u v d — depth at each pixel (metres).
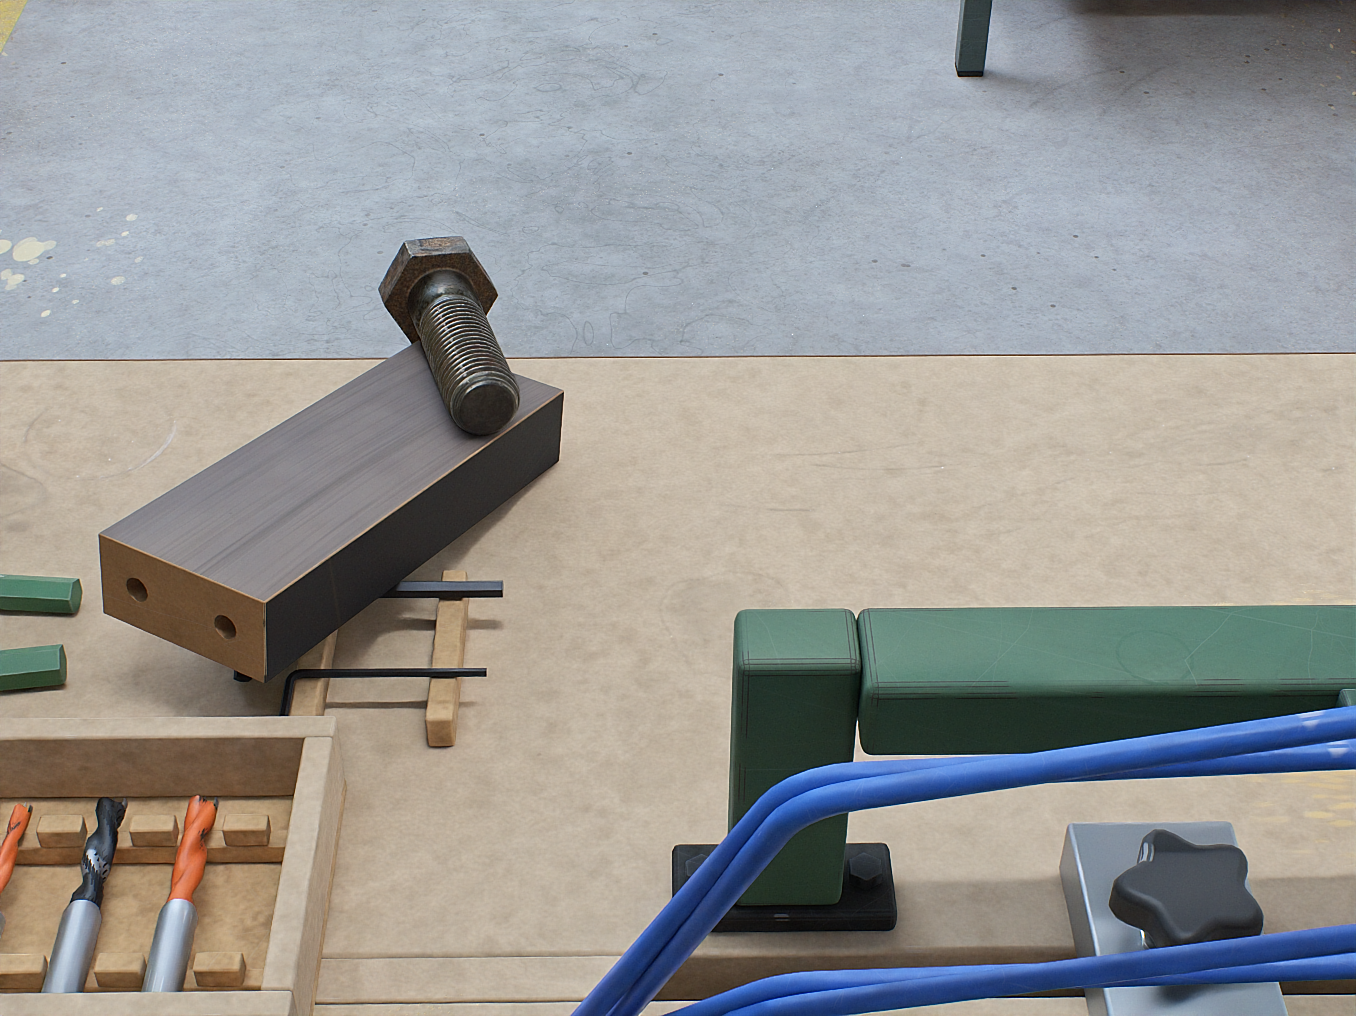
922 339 2.117
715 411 0.709
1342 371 0.729
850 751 0.492
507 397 0.631
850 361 0.732
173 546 0.568
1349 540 0.657
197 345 2.104
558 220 2.294
